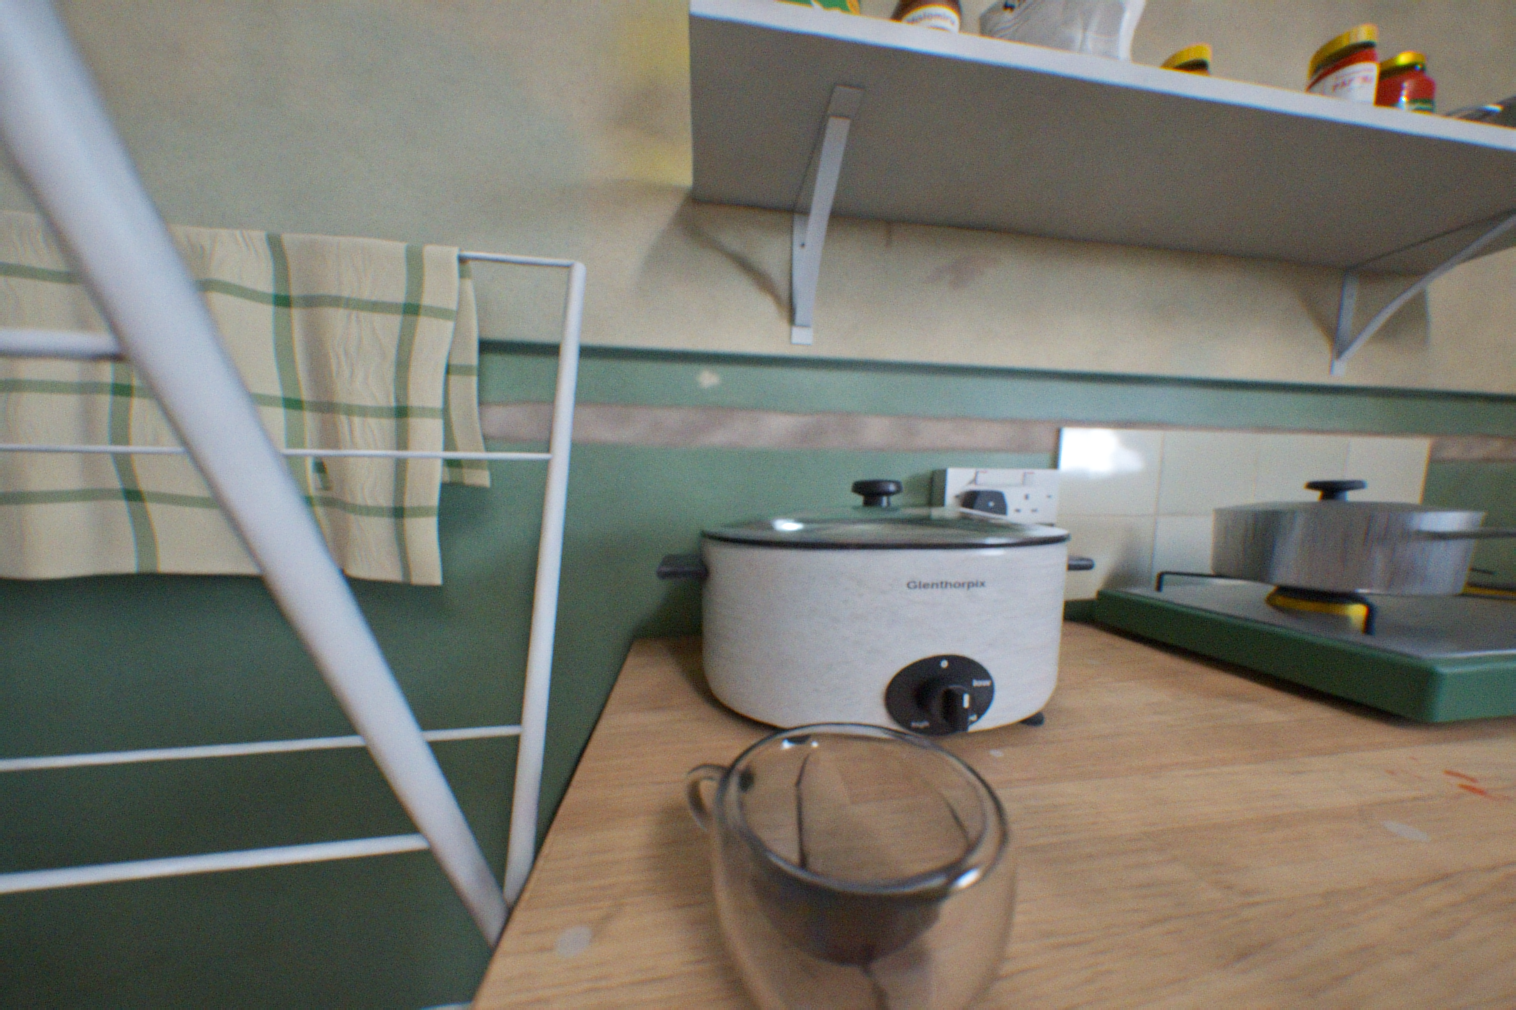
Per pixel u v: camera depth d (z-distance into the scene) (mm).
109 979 502
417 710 519
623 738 314
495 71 461
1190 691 396
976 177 462
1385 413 682
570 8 465
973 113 386
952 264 555
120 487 367
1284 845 220
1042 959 165
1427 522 388
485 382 492
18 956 486
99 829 484
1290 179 463
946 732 296
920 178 464
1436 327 678
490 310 485
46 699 463
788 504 558
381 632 504
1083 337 593
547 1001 150
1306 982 157
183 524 378
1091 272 584
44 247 347
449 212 469
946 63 342
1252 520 463
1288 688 403
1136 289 596
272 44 431
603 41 472
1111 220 533
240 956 521
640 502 531
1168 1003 150
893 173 457
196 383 95
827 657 291
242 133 435
